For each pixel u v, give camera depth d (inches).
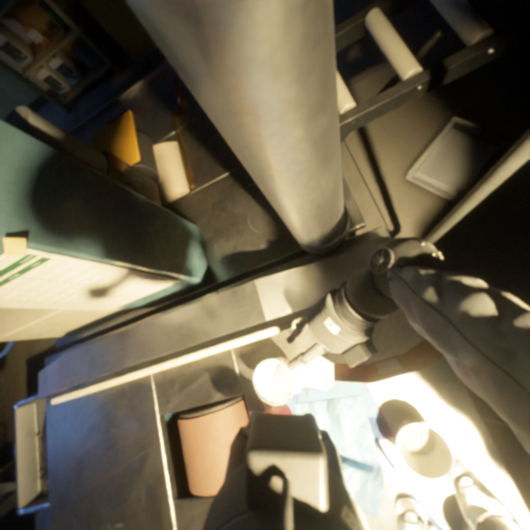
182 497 36.76
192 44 4.58
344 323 13.34
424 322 8.90
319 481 3.74
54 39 87.34
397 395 18.78
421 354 17.17
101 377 28.88
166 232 22.38
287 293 19.12
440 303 8.50
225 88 5.44
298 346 21.94
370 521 17.91
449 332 8.02
